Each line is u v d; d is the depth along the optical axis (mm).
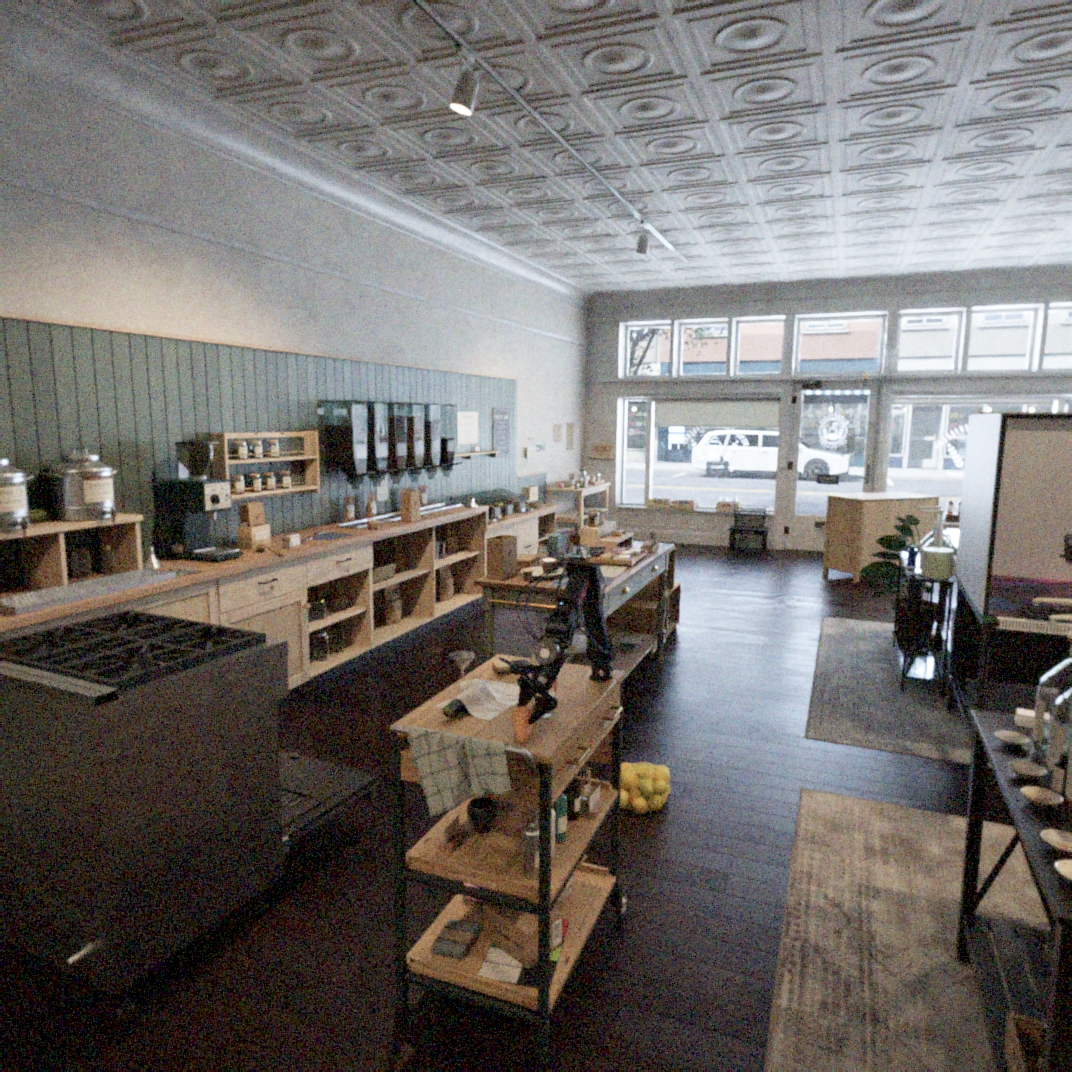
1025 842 1626
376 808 3294
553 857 2133
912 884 2794
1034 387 8606
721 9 3114
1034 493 4186
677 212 6139
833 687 4814
